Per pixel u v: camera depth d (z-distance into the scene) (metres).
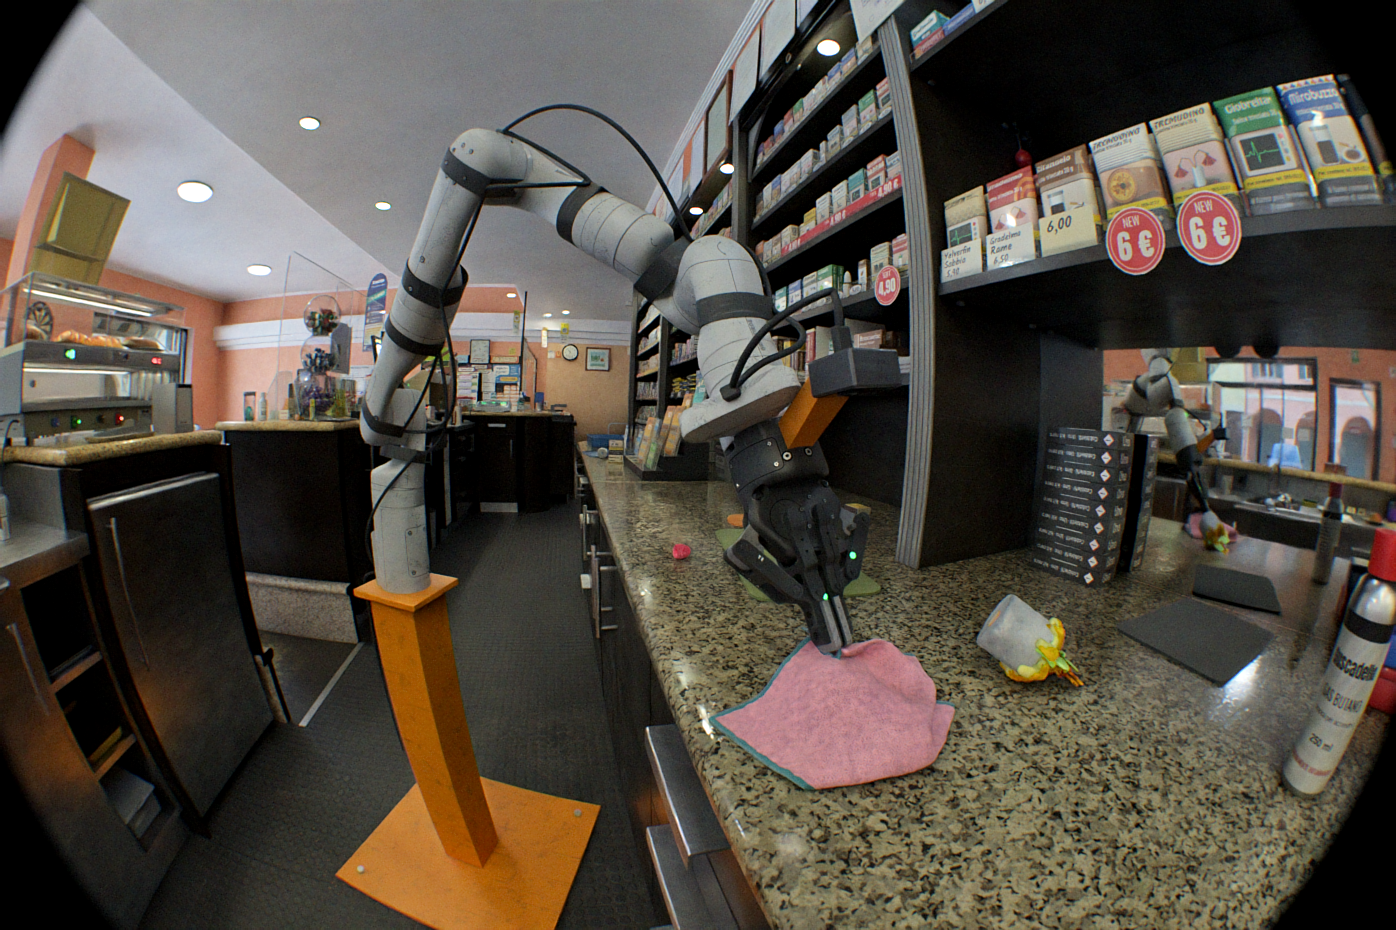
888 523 0.888
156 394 0.675
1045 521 0.558
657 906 0.544
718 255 0.393
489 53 1.189
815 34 0.788
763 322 0.393
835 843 0.171
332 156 1.620
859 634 0.418
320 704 1.109
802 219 1.203
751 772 0.234
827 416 0.313
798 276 1.234
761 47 1.067
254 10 0.524
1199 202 0.195
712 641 0.410
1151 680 0.235
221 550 0.821
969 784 0.196
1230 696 0.161
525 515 4.196
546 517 4.177
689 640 0.411
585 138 1.899
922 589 0.527
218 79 0.721
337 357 1.744
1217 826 0.069
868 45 0.690
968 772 0.207
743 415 0.325
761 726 0.277
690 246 0.407
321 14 0.709
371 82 1.170
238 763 0.649
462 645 1.750
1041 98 0.494
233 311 5.227
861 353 0.251
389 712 1.194
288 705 1.036
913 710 0.244
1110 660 0.288
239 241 3.199
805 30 0.822
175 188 1.747
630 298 5.414
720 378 0.373
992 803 0.175
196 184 1.839
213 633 0.720
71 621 0.271
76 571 0.291
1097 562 0.460
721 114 1.420
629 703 0.747
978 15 0.375
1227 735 0.127
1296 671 0.123
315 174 1.737
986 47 0.428
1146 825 0.106
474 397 6.516
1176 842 0.081
